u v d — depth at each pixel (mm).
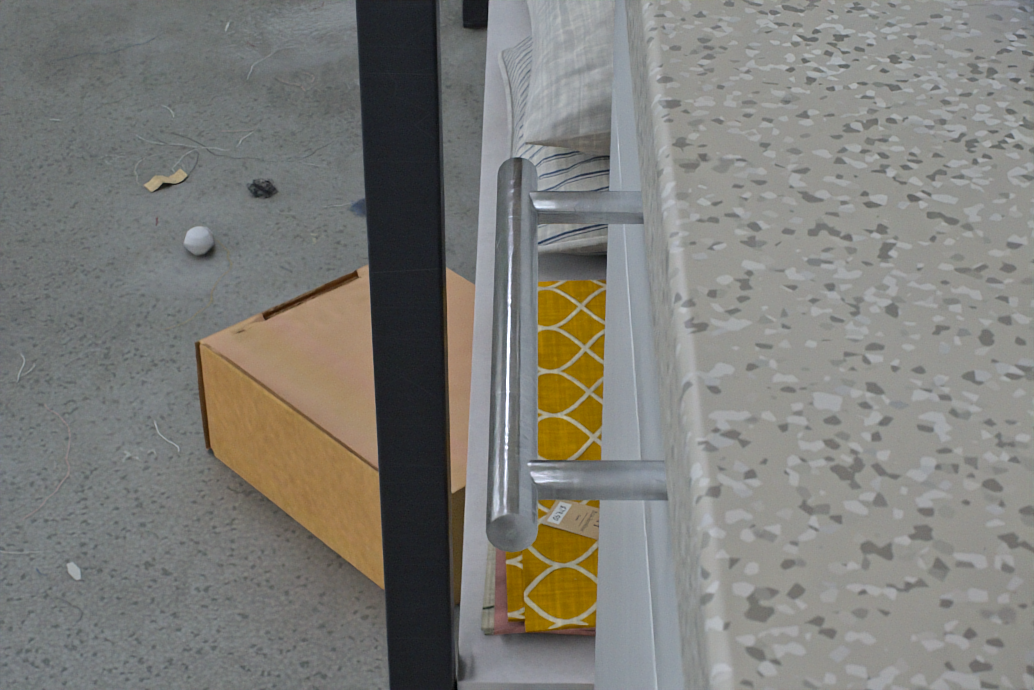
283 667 1543
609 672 836
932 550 269
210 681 1530
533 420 486
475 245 2061
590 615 1259
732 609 260
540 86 1578
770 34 403
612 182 830
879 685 248
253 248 2057
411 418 1119
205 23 2505
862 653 253
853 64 391
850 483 282
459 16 2521
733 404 297
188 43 2458
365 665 1545
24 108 2316
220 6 2547
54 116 2299
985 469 284
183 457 1764
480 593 1314
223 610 1596
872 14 410
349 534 1624
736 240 336
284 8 2542
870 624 257
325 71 2393
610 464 469
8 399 1837
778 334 313
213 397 1720
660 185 356
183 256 2044
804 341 311
